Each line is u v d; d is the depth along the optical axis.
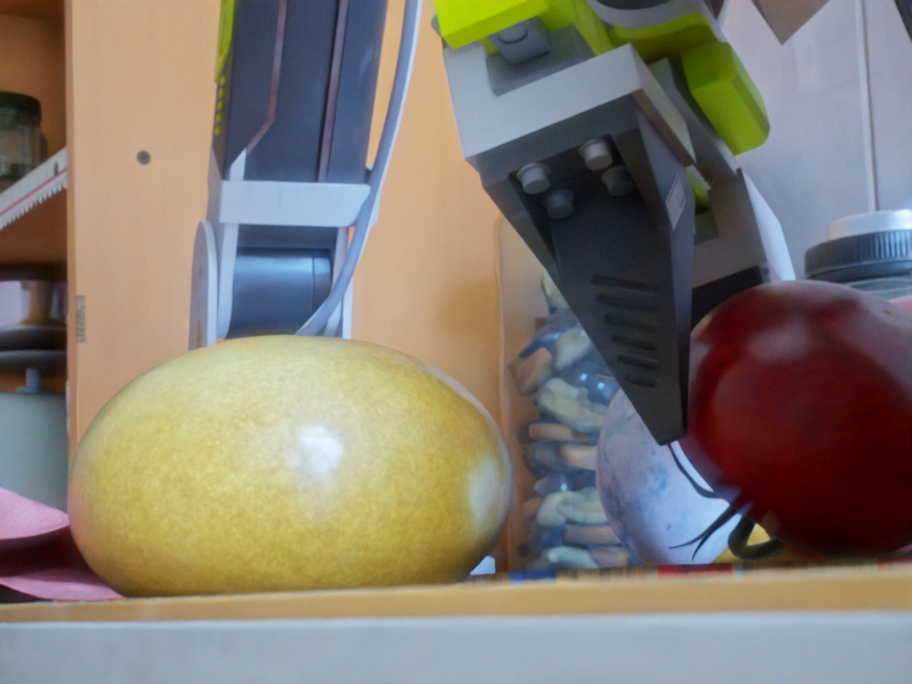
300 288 0.855
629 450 0.521
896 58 1.025
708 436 0.380
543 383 1.076
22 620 0.184
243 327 0.859
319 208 0.832
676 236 0.384
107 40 1.149
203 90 1.177
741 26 1.146
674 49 0.423
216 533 0.342
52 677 0.174
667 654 0.090
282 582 0.347
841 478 0.369
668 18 0.418
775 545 0.427
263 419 0.343
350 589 0.352
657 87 0.386
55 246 1.383
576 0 0.394
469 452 0.361
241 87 0.792
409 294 1.234
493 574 0.407
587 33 0.394
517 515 1.254
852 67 1.056
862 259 0.900
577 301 0.386
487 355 1.258
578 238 0.390
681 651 0.089
